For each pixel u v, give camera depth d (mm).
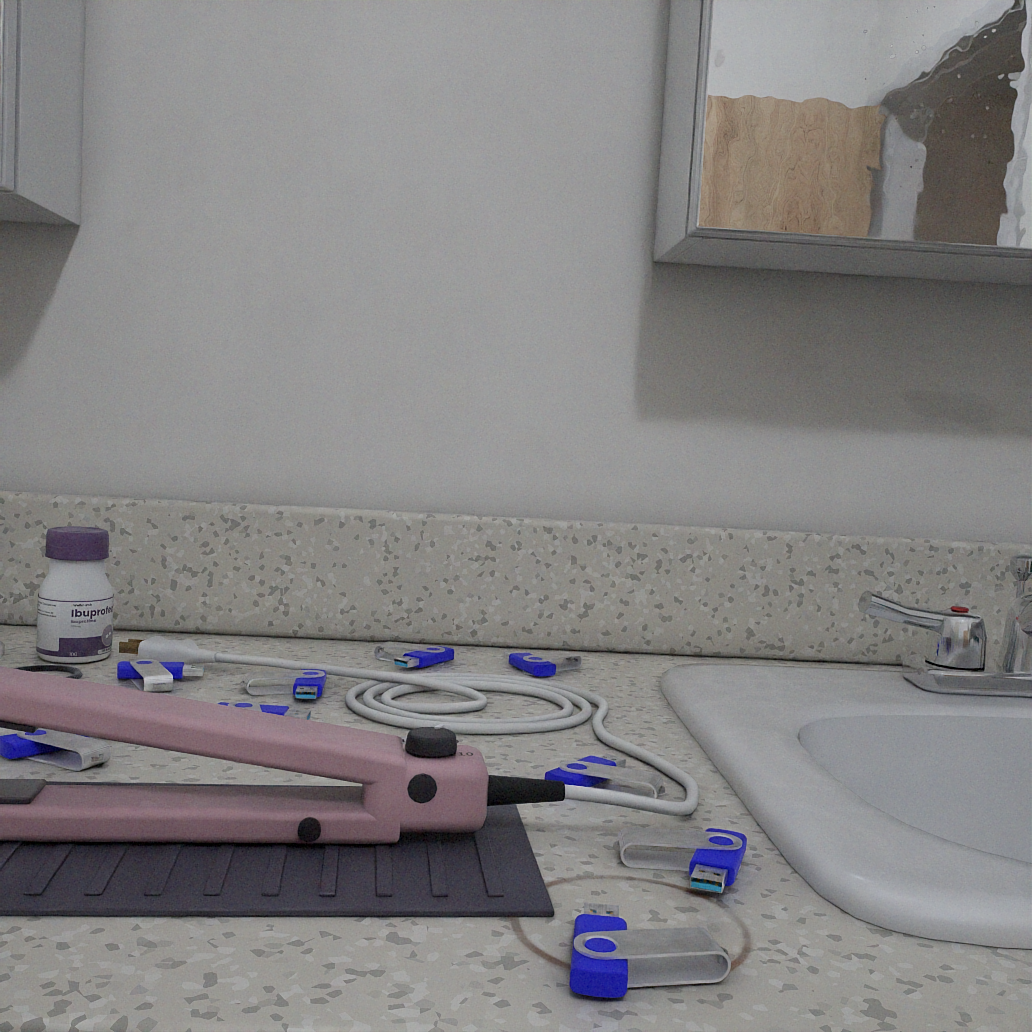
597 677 777
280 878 407
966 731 693
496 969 357
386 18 835
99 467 854
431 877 415
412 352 858
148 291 844
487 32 839
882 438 881
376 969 353
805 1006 345
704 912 408
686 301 864
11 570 835
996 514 891
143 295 844
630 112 849
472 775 443
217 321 849
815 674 766
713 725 621
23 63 714
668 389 869
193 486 859
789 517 883
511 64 842
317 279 849
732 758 566
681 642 864
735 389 872
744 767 548
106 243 840
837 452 880
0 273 838
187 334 848
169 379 851
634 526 856
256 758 431
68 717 421
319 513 843
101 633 737
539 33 841
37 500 832
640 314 863
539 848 460
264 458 859
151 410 852
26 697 419
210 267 845
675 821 501
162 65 830
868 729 680
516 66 842
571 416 868
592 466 872
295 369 855
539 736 624
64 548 723
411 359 858
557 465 871
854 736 677
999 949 391
